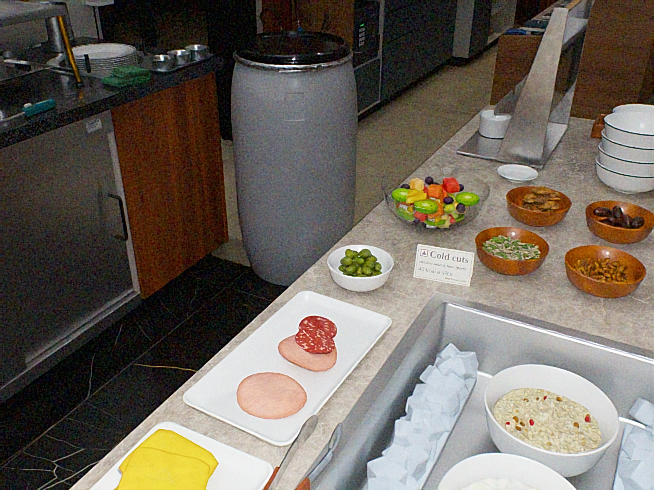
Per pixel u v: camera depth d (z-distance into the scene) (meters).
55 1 2.647
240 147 2.498
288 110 2.329
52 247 2.044
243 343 0.929
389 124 4.579
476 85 5.460
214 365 0.910
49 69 2.289
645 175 1.361
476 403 1.018
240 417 0.817
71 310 2.179
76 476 1.870
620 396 0.975
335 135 2.427
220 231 2.805
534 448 0.826
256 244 2.660
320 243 2.618
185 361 2.315
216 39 3.983
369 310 1.001
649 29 2.966
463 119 4.683
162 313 2.570
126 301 2.375
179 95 2.365
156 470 0.680
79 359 2.322
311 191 2.486
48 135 1.900
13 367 1.995
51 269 2.062
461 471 0.807
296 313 1.014
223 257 2.953
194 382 0.879
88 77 2.217
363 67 4.359
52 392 2.173
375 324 0.989
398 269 1.138
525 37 3.229
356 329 0.979
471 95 5.206
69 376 2.243
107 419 2.066
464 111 4.845
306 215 2.530
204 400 0.844
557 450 0.862
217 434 0.798
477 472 0.820
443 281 1.102
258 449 0.777
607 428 0.891
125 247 2.338
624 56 3.060
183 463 0.701
